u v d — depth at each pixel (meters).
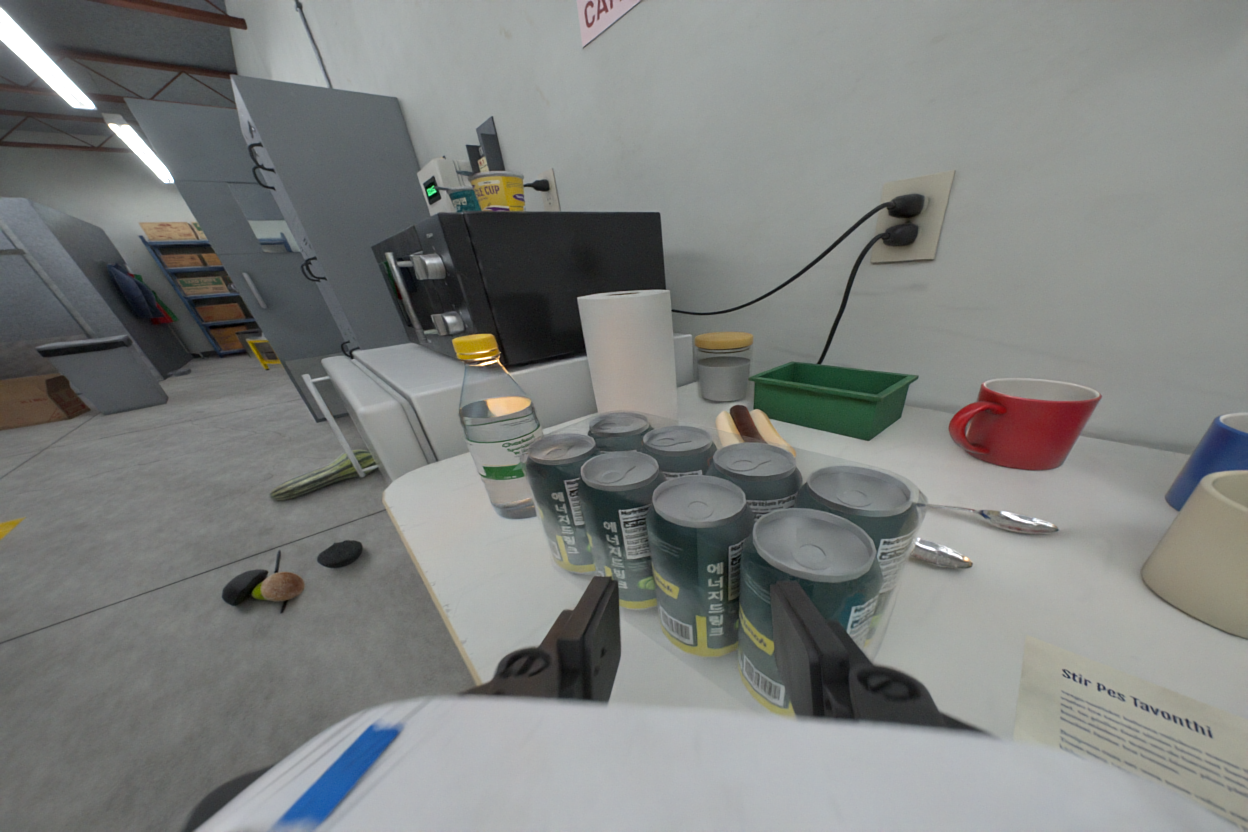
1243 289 0.343
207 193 2.036
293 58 2.246
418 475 0.487
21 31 2.311
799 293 0.635
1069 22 0.353
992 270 0.456
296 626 1.062
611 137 0.788
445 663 0.924
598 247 0.626
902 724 0.063
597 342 0.487
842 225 0.551
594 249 0.623
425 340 0.649
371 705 0.845
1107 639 0.226
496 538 0.357
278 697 0.878
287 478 1.920
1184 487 0.312
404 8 1.161
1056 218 0.405
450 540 0.360
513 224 0.540
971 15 0.392
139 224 5.238
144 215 5.549
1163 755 0.175
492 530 0.369
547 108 0.889
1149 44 0.329
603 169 0.839
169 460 2.264
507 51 0.910
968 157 0.433
